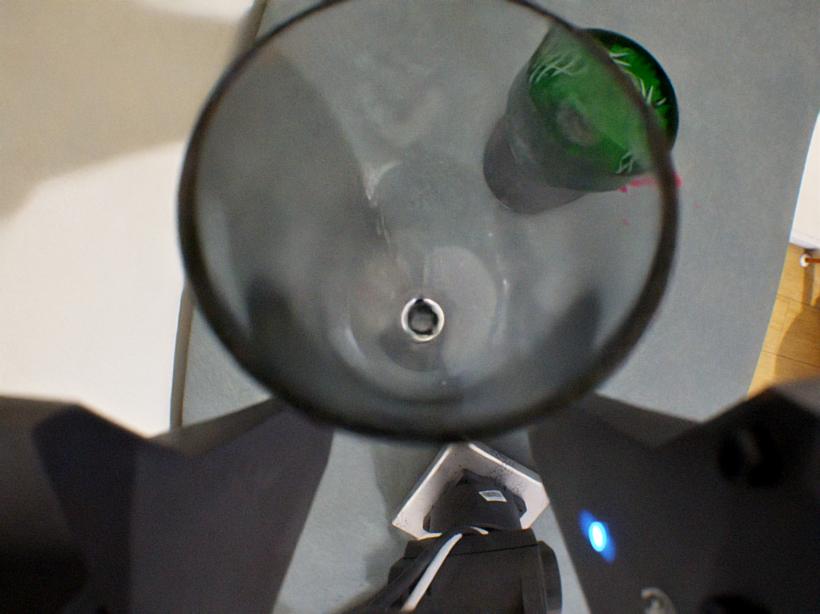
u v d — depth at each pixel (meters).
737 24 0.243
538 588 0.155
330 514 0.317
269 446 0.070
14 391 0.168
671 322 0.276
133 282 0.257
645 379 0.283
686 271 0.271
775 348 1.114
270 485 0.070
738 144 0.255
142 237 0.255
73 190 0.184
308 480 0.085
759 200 0.258
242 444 0.062
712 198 0.263
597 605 0.059
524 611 0.149
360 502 0.313
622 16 0.252
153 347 0.296
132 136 0.217
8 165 0.143
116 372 0.255
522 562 0.166
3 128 0.137
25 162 0.150
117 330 0.249
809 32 0.239
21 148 0.146
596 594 0.060
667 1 0.246
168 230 0.283
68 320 0.201
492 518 0.233
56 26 0.145
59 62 0.151
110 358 0.246
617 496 0.056
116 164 0.211
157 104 0.229
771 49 0.243
